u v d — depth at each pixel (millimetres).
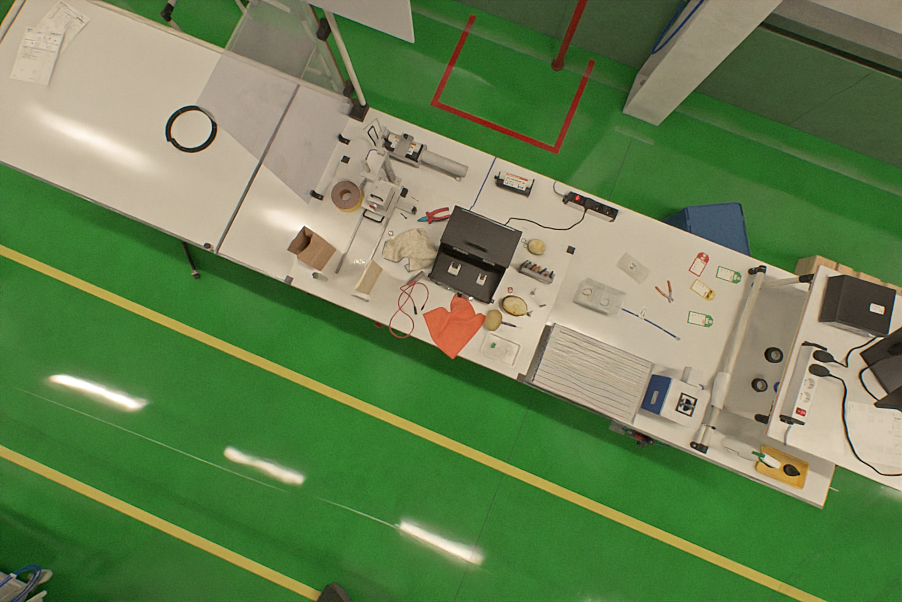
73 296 2702
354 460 2574
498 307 1648
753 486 2552
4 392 2627
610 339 1711
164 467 2570
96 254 2737
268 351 2657
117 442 2589
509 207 1781
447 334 1634
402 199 1704
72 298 2701
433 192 1707
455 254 1599
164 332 2673
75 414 2610
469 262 1595
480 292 1581
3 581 2110
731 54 2494
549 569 2495
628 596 2476
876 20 2107
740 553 2504
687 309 1726
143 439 2591
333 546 2512
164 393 2625
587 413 2607
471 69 2896
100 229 2757
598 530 2521
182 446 2585
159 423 2603
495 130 2840
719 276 1742
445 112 2857
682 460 2571
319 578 2490
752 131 2837
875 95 2378
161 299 2699
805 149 2820
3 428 2600
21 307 2694
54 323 2681
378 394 2623
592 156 2816
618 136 2833
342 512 2536
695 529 2521
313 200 1786
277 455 2578
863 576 2488
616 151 2820
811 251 2733
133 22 1891
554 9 2691
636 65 2861
